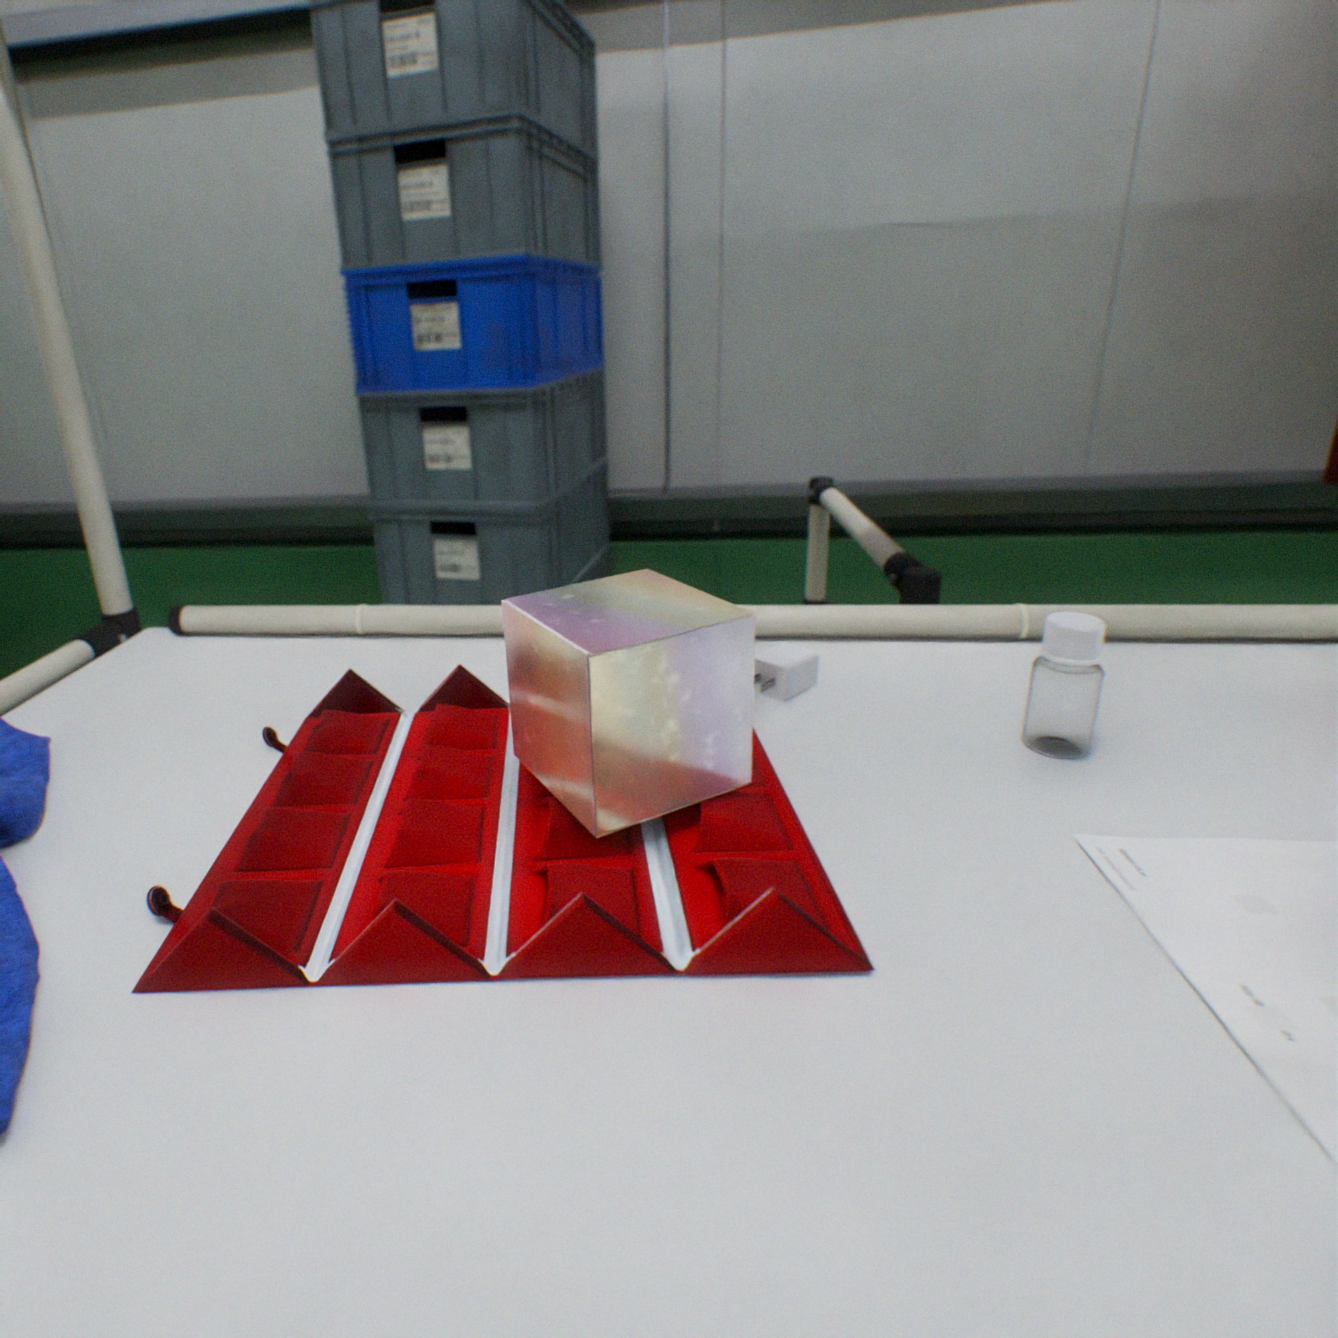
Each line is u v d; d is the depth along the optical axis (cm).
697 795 45.4
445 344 163.5
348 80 152.5
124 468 275.6
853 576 235.6
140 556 271.8
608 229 227.6
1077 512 216.6
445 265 157.8
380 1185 28.5
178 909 42.6
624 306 233.4
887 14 201.7
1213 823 44.7
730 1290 24.9
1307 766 49.3
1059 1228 26.0
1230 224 204.1
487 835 46.4
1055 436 226.1
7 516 270.5
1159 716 56.0
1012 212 210.8
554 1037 34.0
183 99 234.7
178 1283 26.0
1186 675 61.5
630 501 235.1
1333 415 213.8
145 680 72.4
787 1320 24.0
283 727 62.2
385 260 162.0
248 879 44.0
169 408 266.0
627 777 42.8
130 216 248.0
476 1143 29.8
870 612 70.4
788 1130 29.6
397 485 177.0
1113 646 67.2
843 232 218.5
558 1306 24.7
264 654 76.6
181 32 228.5
